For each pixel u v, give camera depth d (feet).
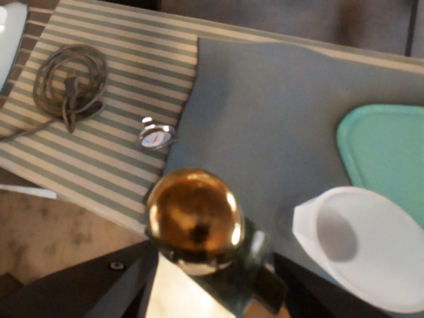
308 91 1.421
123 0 5.055
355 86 1.384
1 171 4.645
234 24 4.833
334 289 0.270
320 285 0.276
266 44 1.577
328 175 1.254
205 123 1.471
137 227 1.338
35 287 0.243
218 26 1.700
